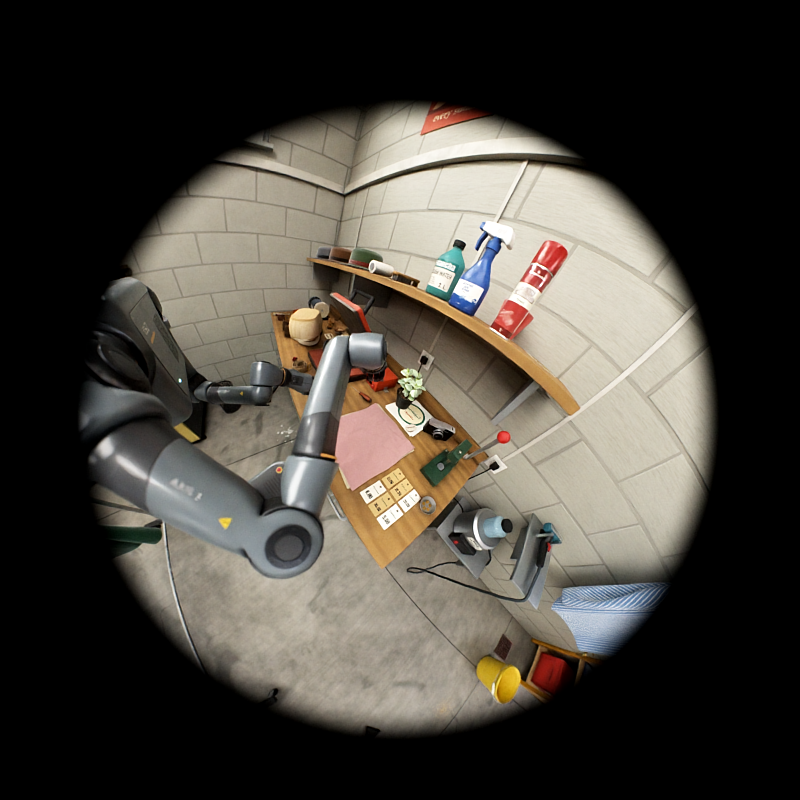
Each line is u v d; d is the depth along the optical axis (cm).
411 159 27.1
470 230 35.6
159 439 6.6
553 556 47.9
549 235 21.4
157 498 5.2
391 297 78.3
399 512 47.0
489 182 21.5
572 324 28.5
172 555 38.6
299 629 48.9
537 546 43.1
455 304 32.2
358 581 81.5
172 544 42.3
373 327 100.9
